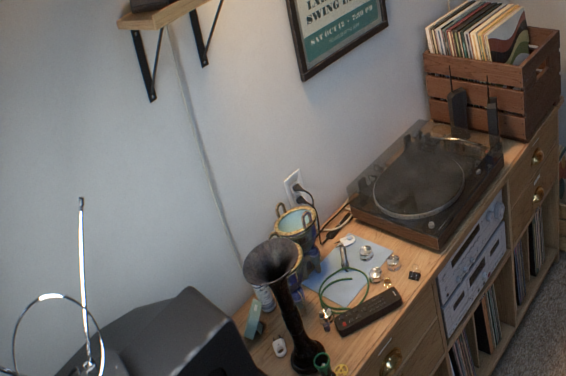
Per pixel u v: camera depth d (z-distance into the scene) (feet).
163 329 2.109
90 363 1.704
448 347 5.257
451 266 5.111
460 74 6.136
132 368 1.896
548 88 6.447
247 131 4.227
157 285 3.498
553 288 7.896
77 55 2.615
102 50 2.805
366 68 5.566
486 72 5.922
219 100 3.894
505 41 6.171
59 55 2.474
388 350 4.240
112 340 2.191
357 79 5.463
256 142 4.342
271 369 3.780
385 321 4.156
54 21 2.386
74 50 2.585
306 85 4.801
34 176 2.392
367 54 5.540
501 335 6.863
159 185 3.448
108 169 2.992
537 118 6.273
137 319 2.304
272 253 3.523
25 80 2.240
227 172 4.083
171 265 3.622
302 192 4.954
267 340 4.035
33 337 2.381
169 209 3.561
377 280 4.503
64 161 2.624
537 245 7.562
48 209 2.520
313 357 3.748
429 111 6.837
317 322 4.188
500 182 5.578
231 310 4.278
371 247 4.916
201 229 3.887
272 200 4.618
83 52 2.658
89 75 2.737
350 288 4.486
